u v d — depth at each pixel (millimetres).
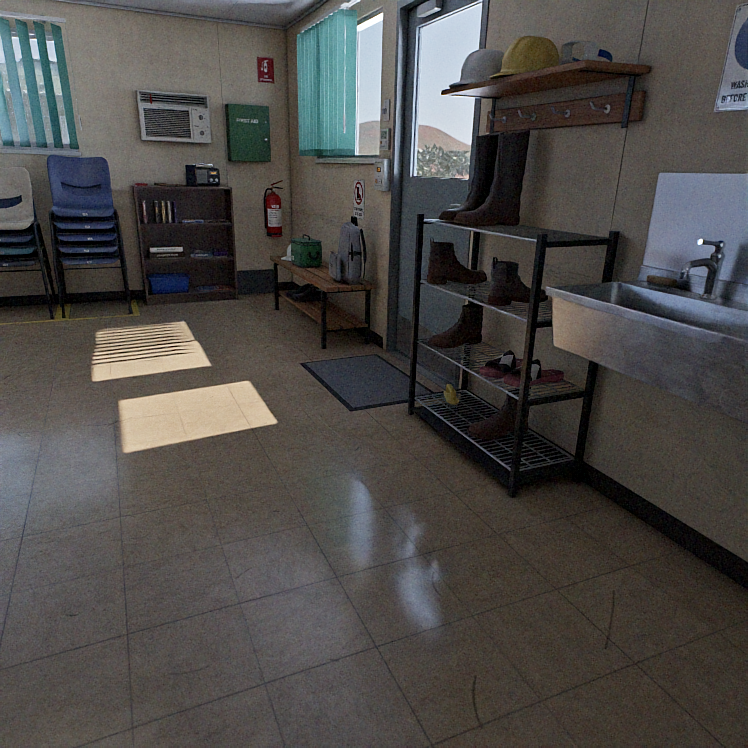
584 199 2246
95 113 4872
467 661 1531
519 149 2399
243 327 4585
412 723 1360
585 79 2073
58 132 4764
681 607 1743
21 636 1588
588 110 2153
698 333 1422
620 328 1649
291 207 5732
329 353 3998
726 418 1822
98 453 2568
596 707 1414
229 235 5452
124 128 4984
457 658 1540
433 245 2659
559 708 1408
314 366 3713
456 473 2462
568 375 2434
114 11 4717
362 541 2003
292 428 2848
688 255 1871
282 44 5268
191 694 1423
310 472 2444
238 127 5193
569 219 2329
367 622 1651
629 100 1983
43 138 4734
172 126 5012
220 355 3905
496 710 1398
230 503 2210
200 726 1344
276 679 1466
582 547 2002
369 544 1988
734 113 1698
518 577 1847
